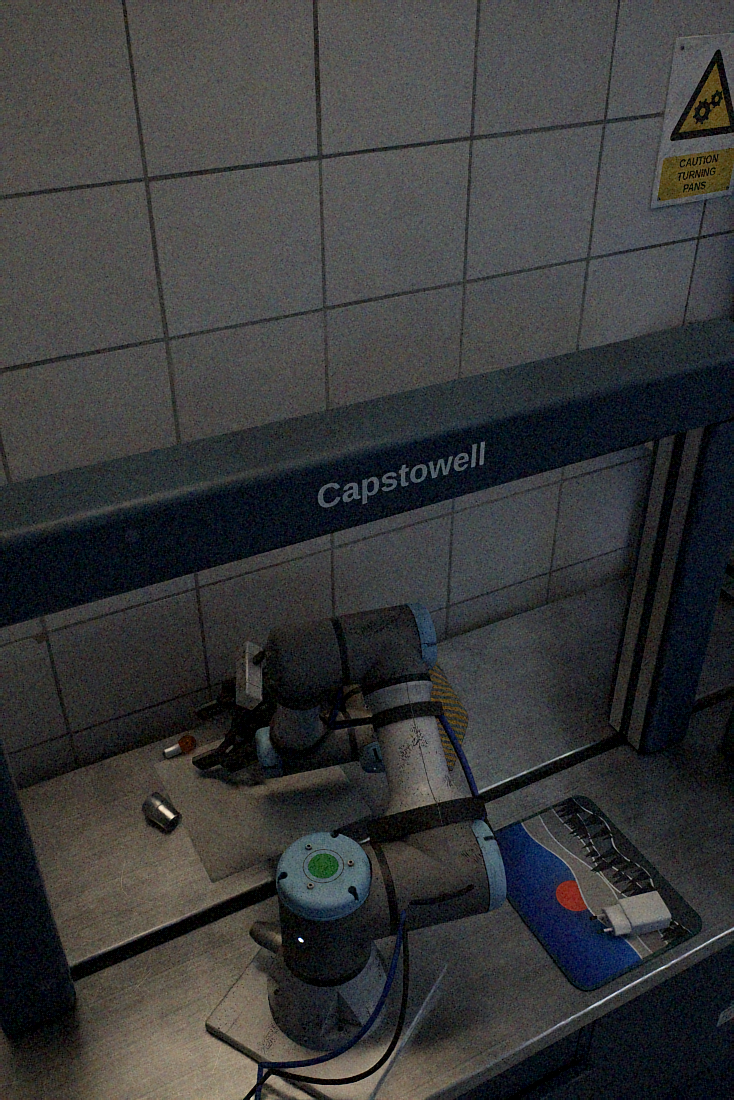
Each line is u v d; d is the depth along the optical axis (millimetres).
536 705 1440
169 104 1006
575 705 1439
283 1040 1013
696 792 1301
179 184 1050
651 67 1254
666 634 1244
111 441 1160
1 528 756
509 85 1174
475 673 1498
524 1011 1051
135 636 1317
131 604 1288
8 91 933
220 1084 989
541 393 949
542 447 965
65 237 1022
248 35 1008
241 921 1144
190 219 1074
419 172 1175
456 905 958
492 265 1290
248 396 1217
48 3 912
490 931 1131
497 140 1203
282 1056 999
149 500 794
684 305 1491
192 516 814
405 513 1434
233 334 1166
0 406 1078
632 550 1709
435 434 895
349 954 956
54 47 932
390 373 1299
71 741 1356
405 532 1453
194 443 868
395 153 1148
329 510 879
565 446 979
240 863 1210
